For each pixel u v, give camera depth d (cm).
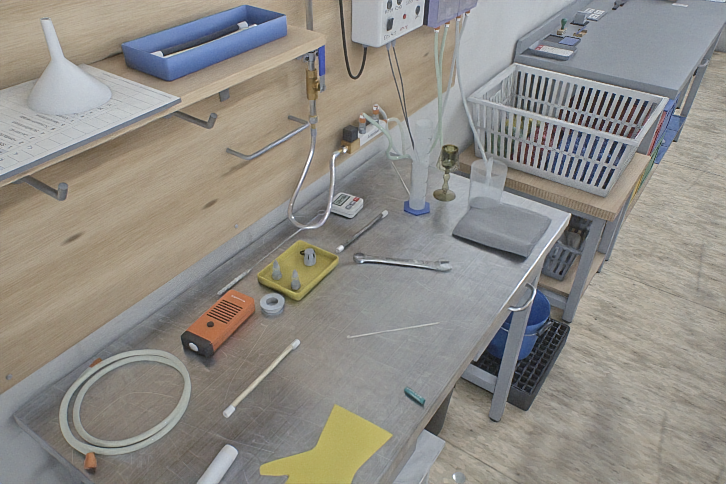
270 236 146.3
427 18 165.5
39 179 91.5
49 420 103.1
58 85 76.1
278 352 116.1
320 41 104.4
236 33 94.0
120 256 110.2
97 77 85.9
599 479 191.4
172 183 114.3
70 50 88.3
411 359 115.3
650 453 199.5
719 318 251.5
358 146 157.7
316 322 122.8
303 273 134.8
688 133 388.2
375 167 174.3
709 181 340.4
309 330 121.0
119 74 88.5
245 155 121.2
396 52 167.1
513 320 178.2
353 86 155.0
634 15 297.1
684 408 214.3
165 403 106.2
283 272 135.0
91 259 105.0
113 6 91.4
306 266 136.8
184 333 115.4
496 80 235.1
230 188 128.8
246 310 121.7
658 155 326.2
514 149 224.6
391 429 102.6
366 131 160.6
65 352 110.1
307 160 143.9
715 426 208.7
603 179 210.4
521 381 213.1
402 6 144.8
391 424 103.4
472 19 205.8
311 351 116.4
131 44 90.2
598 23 286.6
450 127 224.6
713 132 389.7
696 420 210.4
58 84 76.1
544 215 153.9
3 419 104.4
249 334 119.8
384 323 122.9
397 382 110.7
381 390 109.2
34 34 83.3
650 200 323.5
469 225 147.3
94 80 79.6
